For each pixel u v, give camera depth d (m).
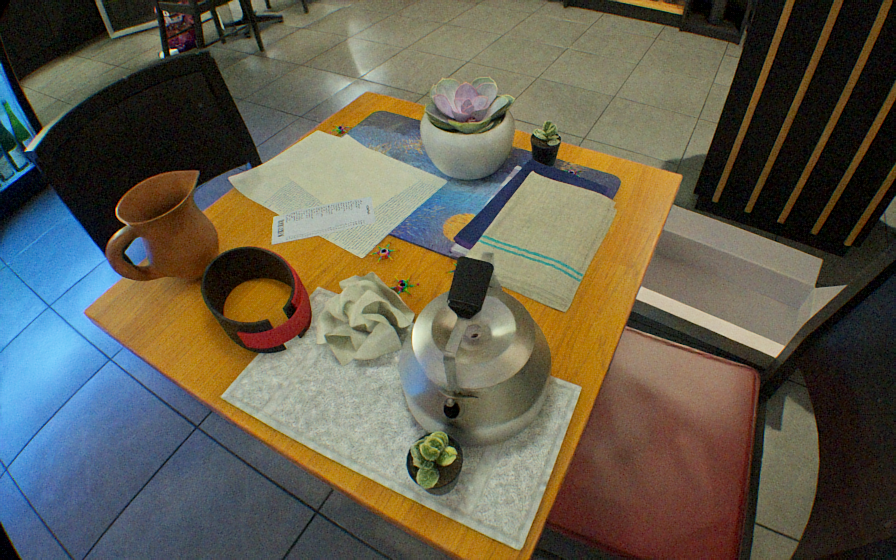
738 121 1.599
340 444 0.508
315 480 1.202
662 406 0.846
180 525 1.107
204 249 0.632
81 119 0.864
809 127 1.493
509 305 0.509
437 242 0.718
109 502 1.130
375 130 0.929
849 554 0.463
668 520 0.717
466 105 0.789
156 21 3.408
